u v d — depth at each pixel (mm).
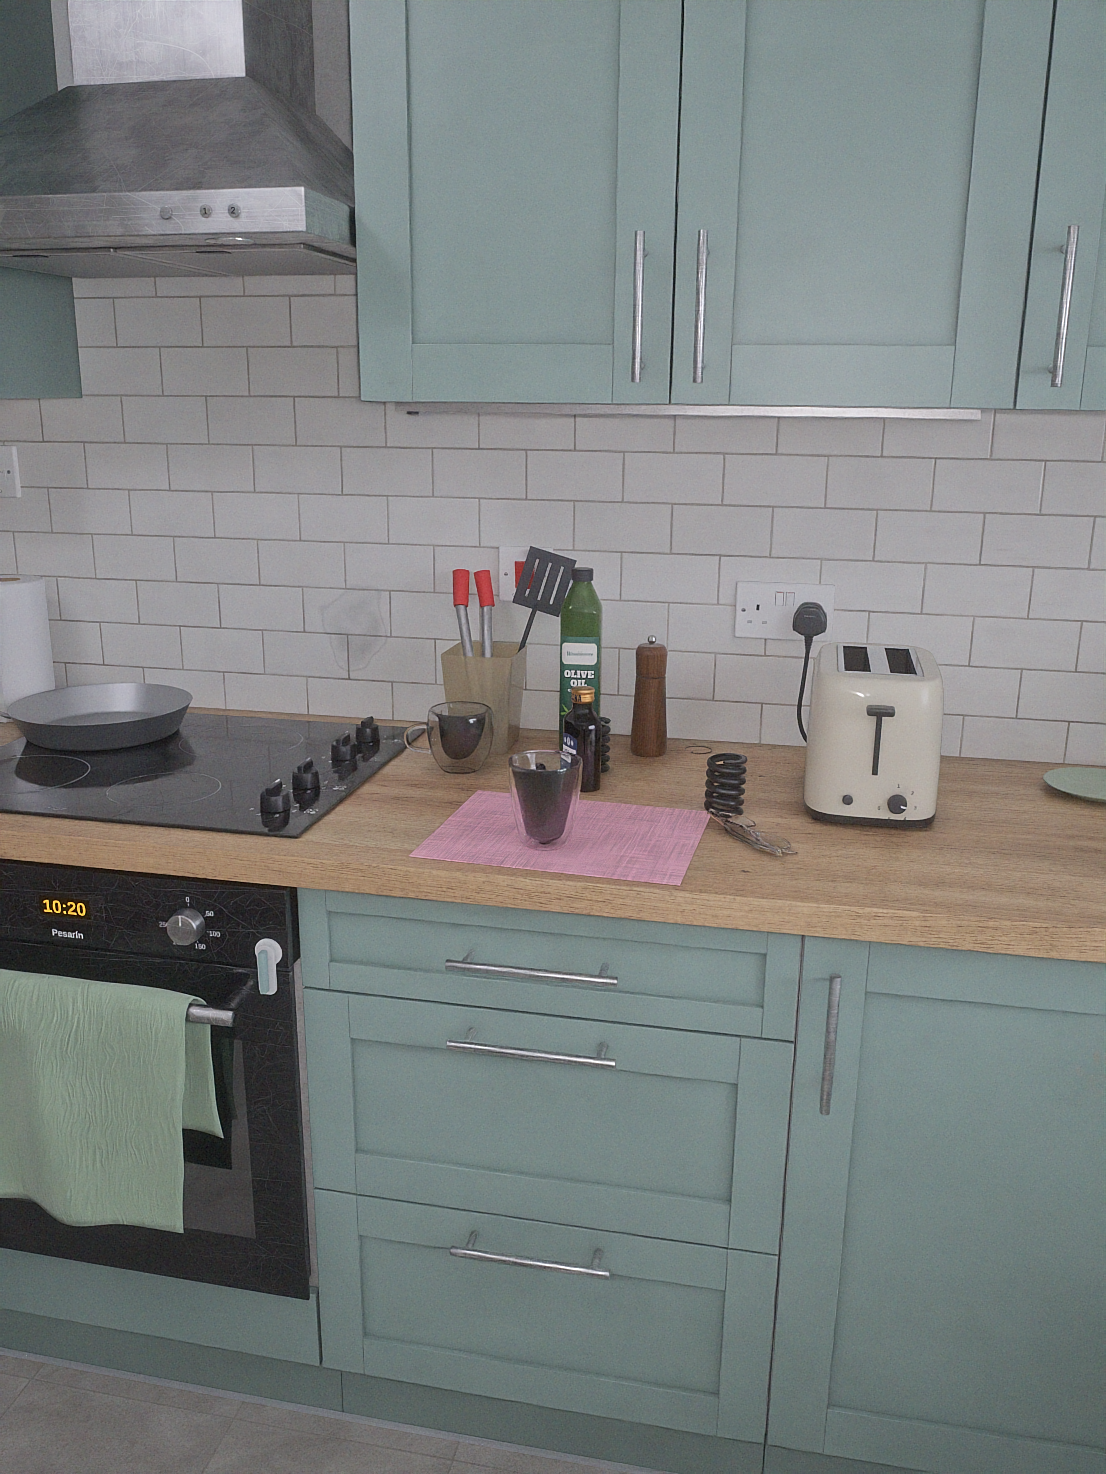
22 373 1841
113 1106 1504
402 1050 1513
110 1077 1493
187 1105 1551
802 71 1373
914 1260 1444
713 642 1887
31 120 1571
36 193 1443
